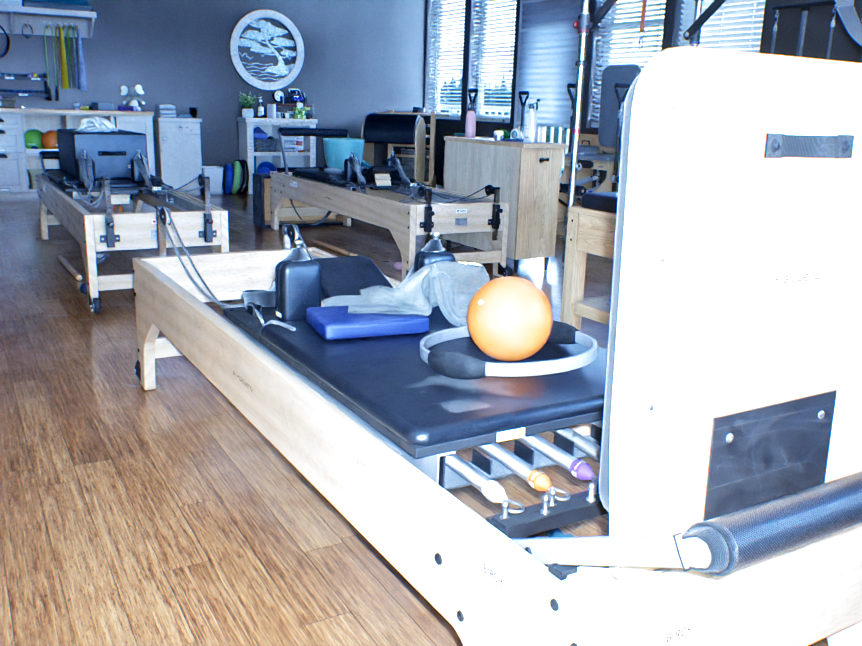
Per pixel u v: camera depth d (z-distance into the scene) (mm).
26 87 8155
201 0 8771
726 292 963
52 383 2947
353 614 1669
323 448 1508
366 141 8966
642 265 885
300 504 2120
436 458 1304
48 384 2936
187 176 8788
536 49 8240
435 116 9761
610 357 938
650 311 906
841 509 874
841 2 2650
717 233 935
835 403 1123
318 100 9663
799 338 1053
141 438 2497
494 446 1458
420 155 9075
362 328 1748
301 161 9694
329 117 9778
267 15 9121
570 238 3714
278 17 9185
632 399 919
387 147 10239
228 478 2253
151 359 2871
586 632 902
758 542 807
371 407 1394
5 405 2724
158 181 4921
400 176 5932
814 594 1118
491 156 5299
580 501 1285
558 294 4658
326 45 9556
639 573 986
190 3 8724
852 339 1113
